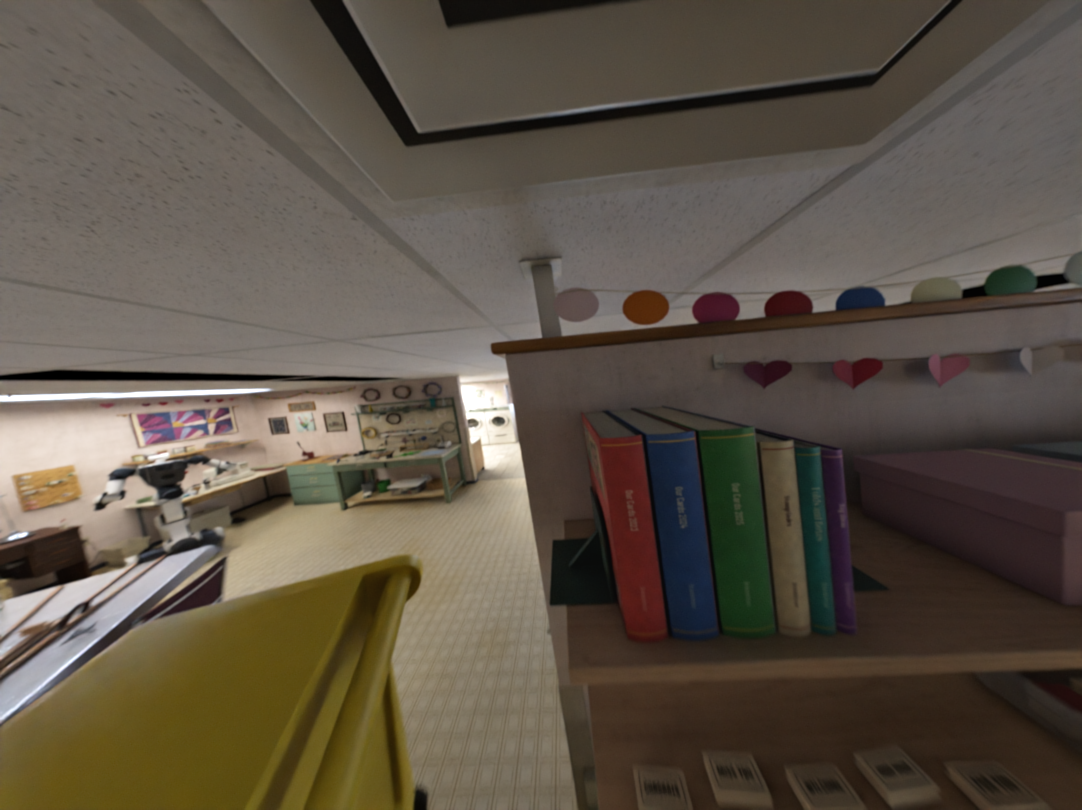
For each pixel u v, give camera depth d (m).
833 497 0.229
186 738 0.423
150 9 0.140
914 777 0.302
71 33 0.150
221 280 0.448
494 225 0.360
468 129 0.219
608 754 0.355
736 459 0.228
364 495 3.509
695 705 0.399
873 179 0.333
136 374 1.356
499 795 0.942
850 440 0.447
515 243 0.411
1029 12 0.164
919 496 0.339
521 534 2.576
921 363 0.433
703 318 0.434
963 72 0.208
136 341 0.763
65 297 0.461
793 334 0.438
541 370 0.459
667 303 0.433
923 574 0.292
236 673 0.520
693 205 0.354
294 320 0.695
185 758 0.399
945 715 0.365
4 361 0.860
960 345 0.429
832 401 0.443
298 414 4.088
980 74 0.214
